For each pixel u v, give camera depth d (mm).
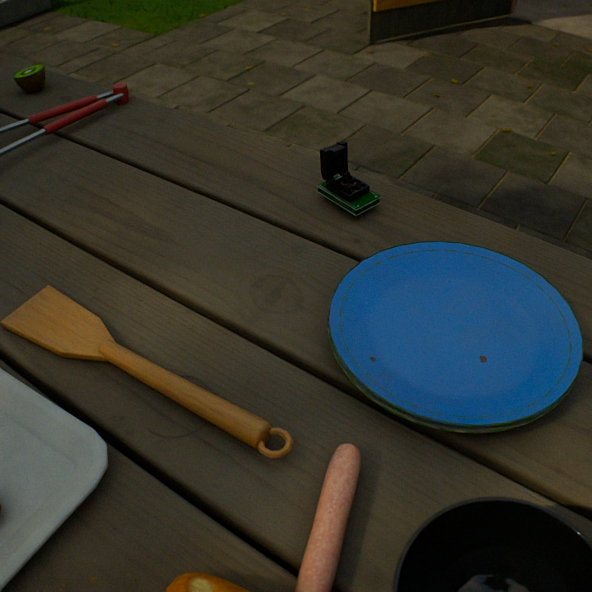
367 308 554
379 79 2780
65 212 696
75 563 396
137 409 492
